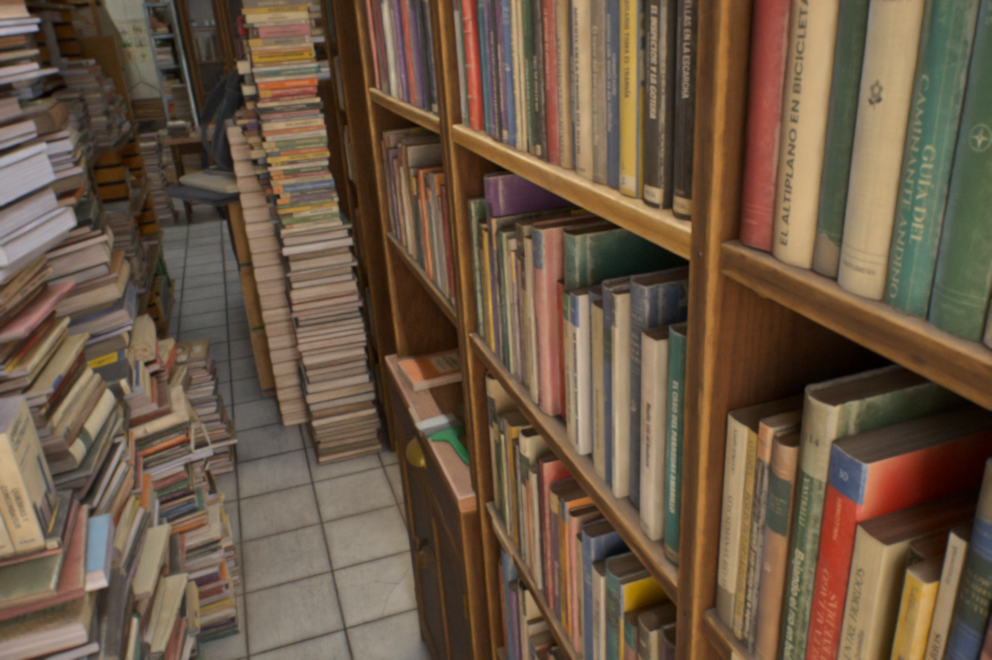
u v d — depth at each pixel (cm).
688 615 66.6
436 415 166.6
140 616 162.0
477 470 133.7
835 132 43.2
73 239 220.8
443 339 197.1
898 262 40.2
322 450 321.6
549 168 80.2
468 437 135.5
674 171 59.3
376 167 176.5
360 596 249.4
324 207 286.2
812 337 59.2
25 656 96.2
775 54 46.2
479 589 146.9
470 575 145.0
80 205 238.4
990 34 33.1
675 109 57.8
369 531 280.0
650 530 74.7
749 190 50.6
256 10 256.4
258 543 277.4
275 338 338.9
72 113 346.4
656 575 72.5
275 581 258.3
